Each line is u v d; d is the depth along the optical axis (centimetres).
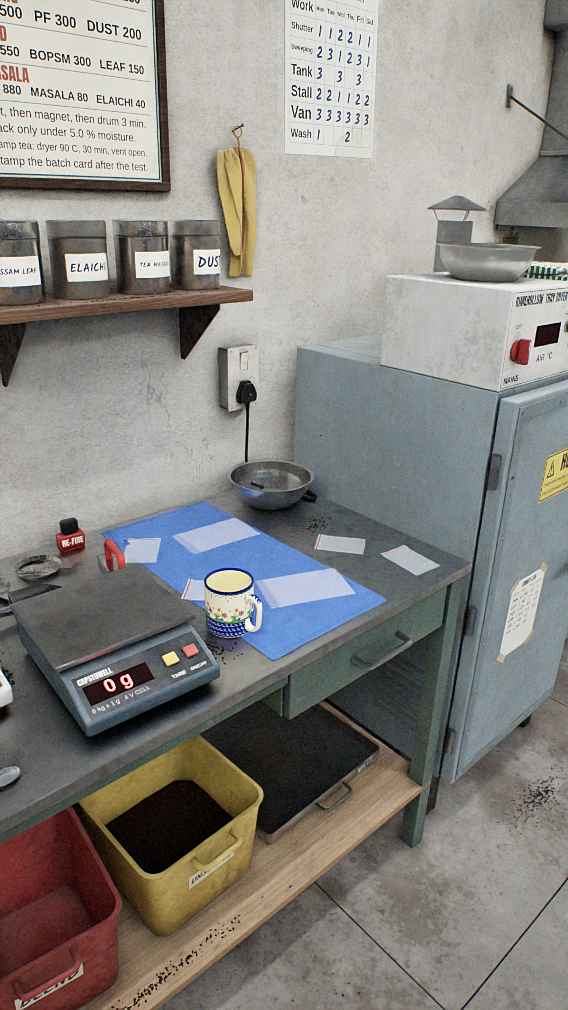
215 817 136.7
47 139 113.4
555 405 132.4
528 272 140.7
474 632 143.6
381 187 171.8
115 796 134.4
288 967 136.6
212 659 96.4
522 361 122.5
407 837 164.0
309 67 145.0
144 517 149.7
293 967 136.6
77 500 141.4
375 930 144.3
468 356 127.0
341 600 119.0
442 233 165.8
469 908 149.2
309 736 169.0
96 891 115.8
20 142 110.7
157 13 117.9
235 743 166.3
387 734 175.1
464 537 139.0
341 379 154.2
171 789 142.9
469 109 185.0
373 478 154.7
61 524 131.8
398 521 152.2
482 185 199.9
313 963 137.4
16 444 128.4
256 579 125.2
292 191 153.2
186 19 123.3
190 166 134.0
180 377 149.1
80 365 132.1
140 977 113.8
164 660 93.6
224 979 134.0
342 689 185.0
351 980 134.3
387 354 141.9
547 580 160.4
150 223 116.5
